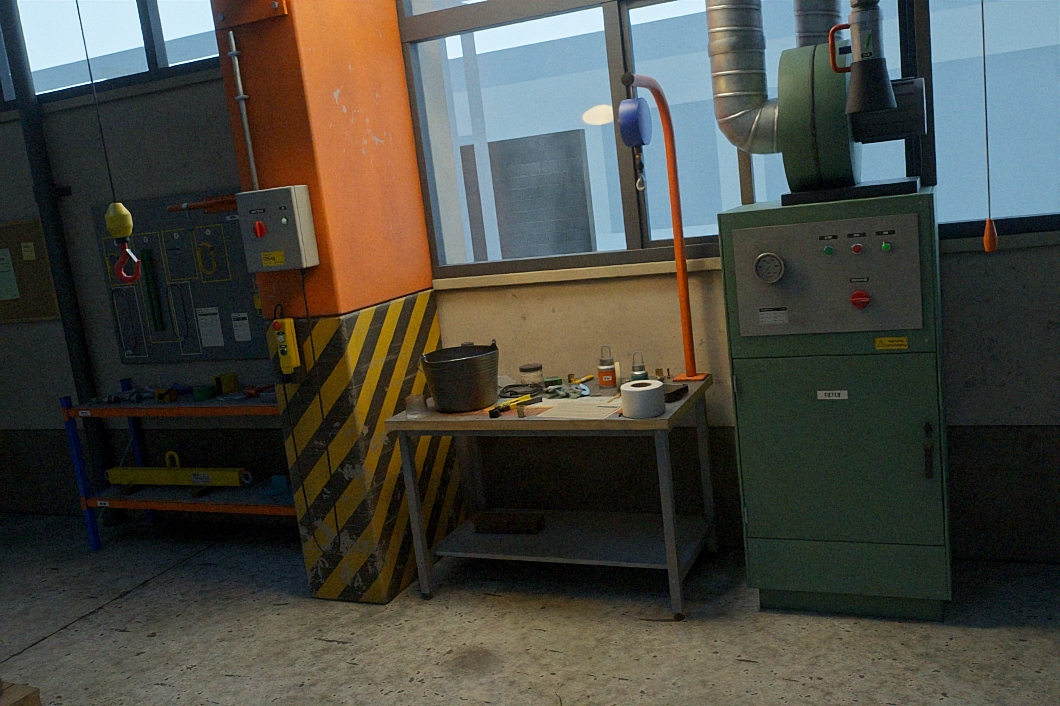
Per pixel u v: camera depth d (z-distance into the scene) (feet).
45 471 19.344
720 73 11.193
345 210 12.712
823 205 10.435
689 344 12.972
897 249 10.213
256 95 12.355
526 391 13.407
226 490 16.290
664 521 11.578
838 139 10.336
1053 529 11.981
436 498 14.609
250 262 12.500
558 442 14.525
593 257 13.634
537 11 13.217
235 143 12.644
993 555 12.334
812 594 11.534
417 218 14.403
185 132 16.148
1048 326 11.533
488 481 15.171
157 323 17.068
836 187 10.916
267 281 12.904
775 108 11.051
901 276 10.253
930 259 10.115
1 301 18.754
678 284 12.875
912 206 10.079
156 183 16.630
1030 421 11.830
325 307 12.610
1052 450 11.798
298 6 11.954
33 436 19.270
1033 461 11.911
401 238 13.967
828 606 11.485
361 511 13.073
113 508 18.278
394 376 13.657
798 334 10.830
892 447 10.673
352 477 13.014
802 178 10.807
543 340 14.272
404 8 14.035
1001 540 12.256
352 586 13.412
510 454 14.907
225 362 16.843
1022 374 11.757
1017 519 12.127
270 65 12.175
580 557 12.595
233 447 17.181
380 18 13.671
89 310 17.913
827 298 10.608
